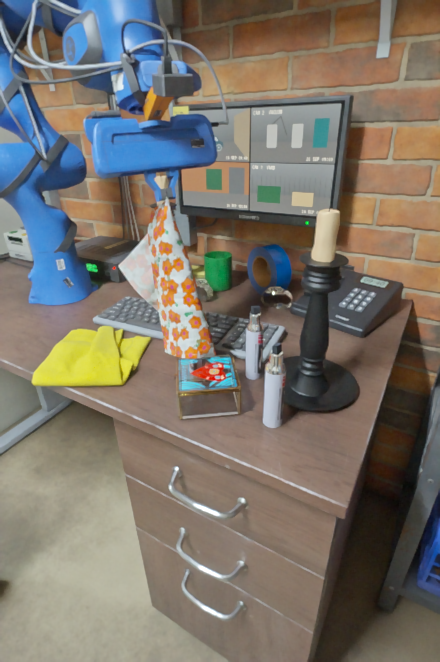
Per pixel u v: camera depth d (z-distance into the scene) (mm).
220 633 855
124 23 472
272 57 912
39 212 903
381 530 1207
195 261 1294
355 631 970
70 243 976
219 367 634
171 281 650
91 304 1009
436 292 952
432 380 1054
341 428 577
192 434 574
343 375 686
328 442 552
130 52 529
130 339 834
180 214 1190
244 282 1121
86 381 677
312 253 563
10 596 1064
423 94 799
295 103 853
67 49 589
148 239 681
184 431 580
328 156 865
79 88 1231
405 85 808
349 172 935
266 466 517
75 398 685
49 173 887
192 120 596
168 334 702
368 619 993
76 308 989
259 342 656
